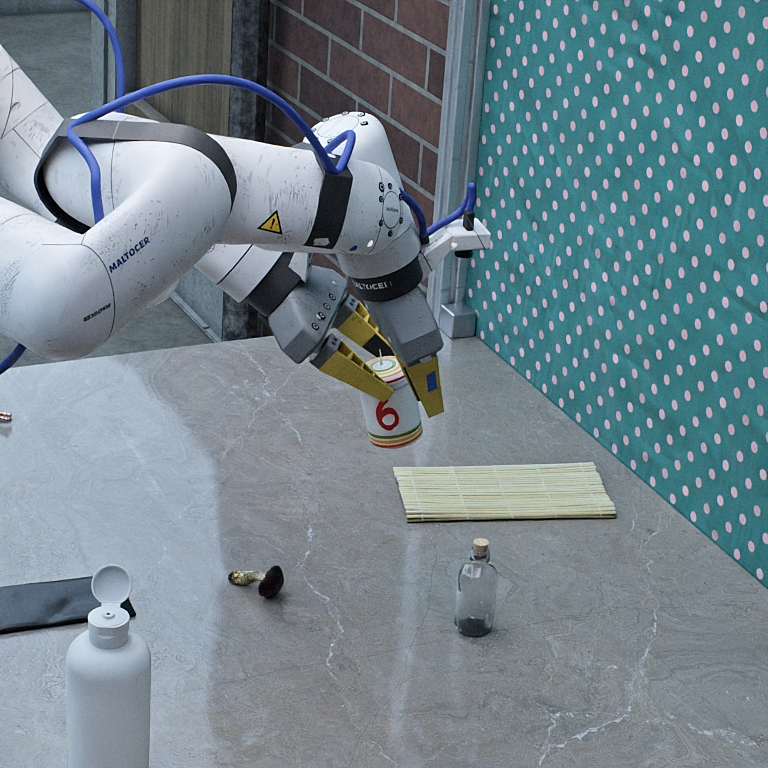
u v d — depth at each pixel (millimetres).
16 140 1740
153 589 1946
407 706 1788
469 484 2182
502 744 1742
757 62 1930
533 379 2455
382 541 2067
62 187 1349
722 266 2032
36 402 2320
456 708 1790
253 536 2058
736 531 2068
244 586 1964
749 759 1745
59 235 1266
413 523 2108
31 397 2331
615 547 2088
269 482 2173
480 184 2525
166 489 2141
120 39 4667
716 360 2064
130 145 1324
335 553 2037
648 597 1996
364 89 3015
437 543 2071
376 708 1781
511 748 1738
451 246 1700
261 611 1922
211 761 1690
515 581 2009
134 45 4691
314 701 1785
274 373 2441
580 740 1756
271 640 1875
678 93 2069
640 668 1872
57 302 1242
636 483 2230
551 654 1885
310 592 1961
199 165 1318
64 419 2283
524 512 2131
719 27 1983
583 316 2317
